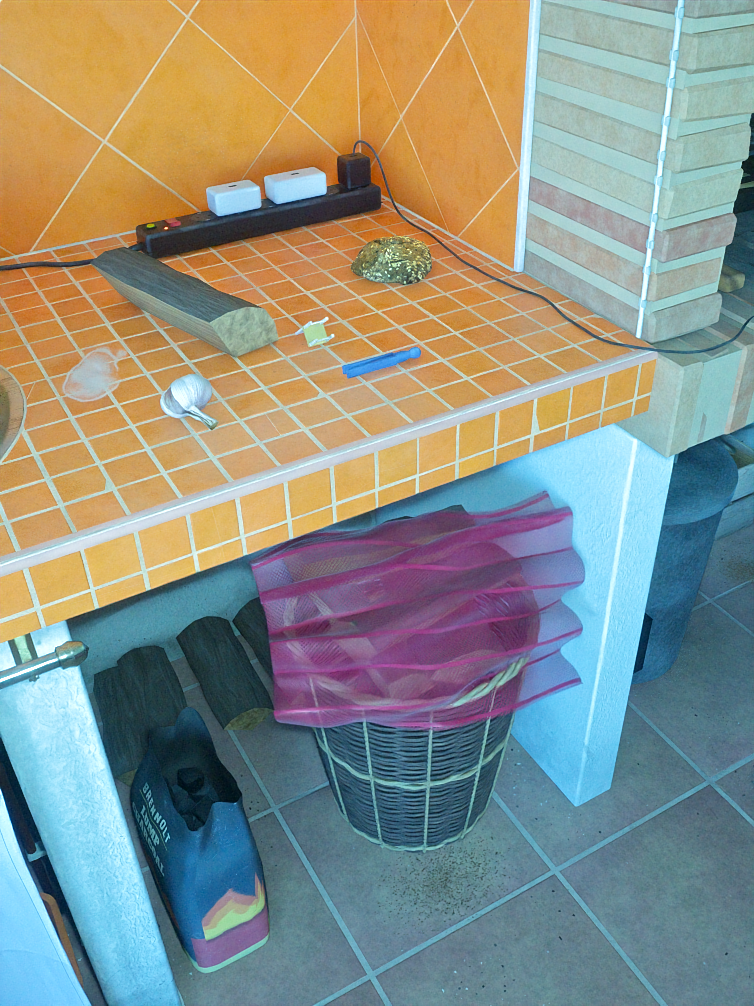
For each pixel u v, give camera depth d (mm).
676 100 1026
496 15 1224
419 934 1551
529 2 1163
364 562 1410
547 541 1434
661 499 1366
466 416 1066
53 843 1106
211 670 1898
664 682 1977
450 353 1173
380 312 1271
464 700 1371
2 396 1116
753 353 1203
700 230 1124
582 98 1153
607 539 1391
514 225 1333
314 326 1194
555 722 1701
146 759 1460
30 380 1141
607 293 1226
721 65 1012
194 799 1539
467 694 1375
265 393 1104
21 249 1450
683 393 1172
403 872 1641
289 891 1617
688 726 1883
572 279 1276
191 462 994
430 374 1132
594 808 1736
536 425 1133
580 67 1135
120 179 1471
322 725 1300
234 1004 1465
